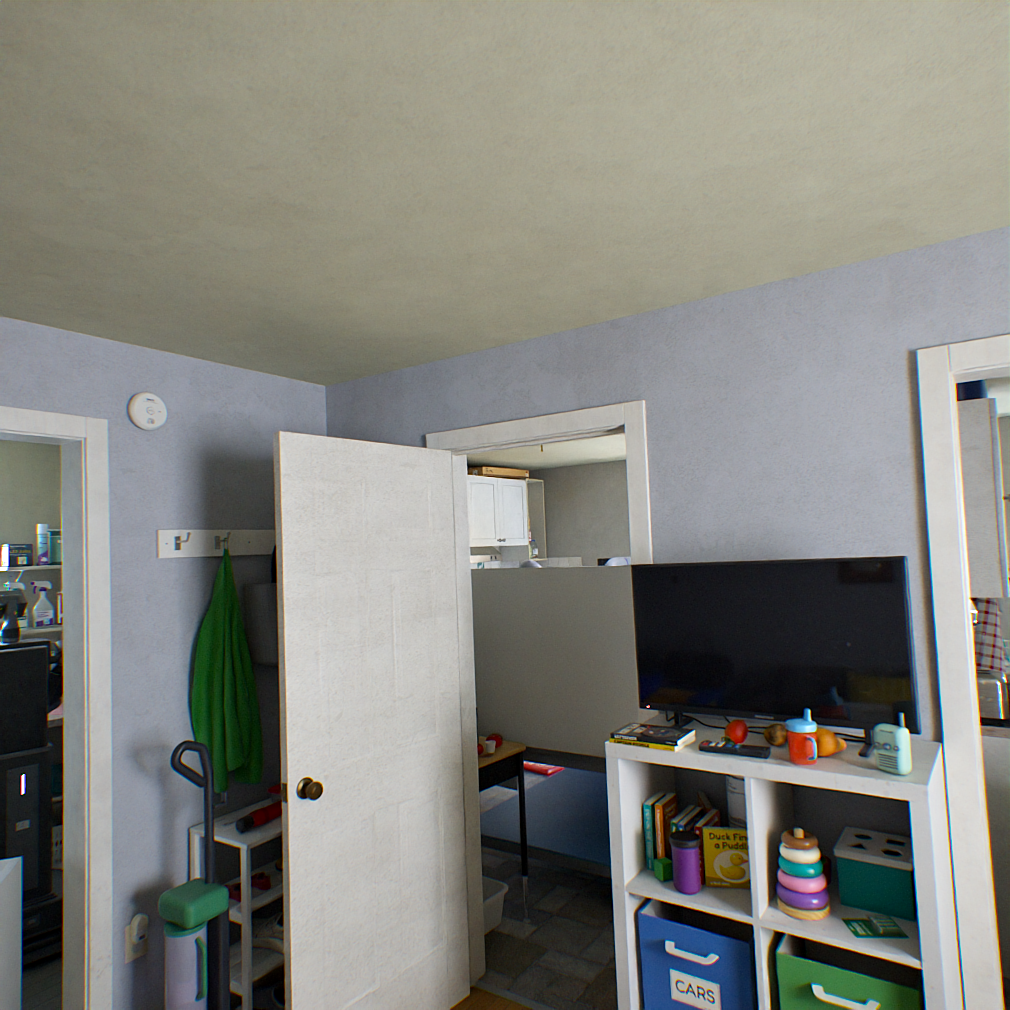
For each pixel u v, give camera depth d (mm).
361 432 3132
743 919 1805
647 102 1272
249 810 2742
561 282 2105
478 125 1318
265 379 3000
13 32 1060
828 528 2079
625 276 2079
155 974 2496
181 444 2676
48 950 3118
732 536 2230
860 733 2026
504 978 2860
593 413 2486
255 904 2489
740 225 1778
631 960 1987
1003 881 2784
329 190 1529
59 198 1530
